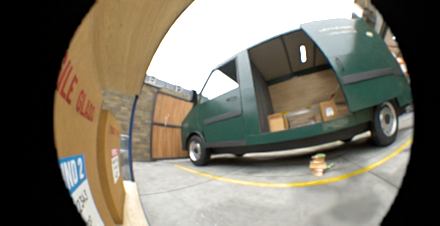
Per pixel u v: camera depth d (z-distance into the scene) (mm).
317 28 791
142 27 145
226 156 3787
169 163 2096
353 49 460
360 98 482
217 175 1335
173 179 1030
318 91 2263
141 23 129
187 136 2276
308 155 1702
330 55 705
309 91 2433
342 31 515
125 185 272
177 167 1756
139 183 650
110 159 136
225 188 866
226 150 1888
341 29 517
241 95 1555
